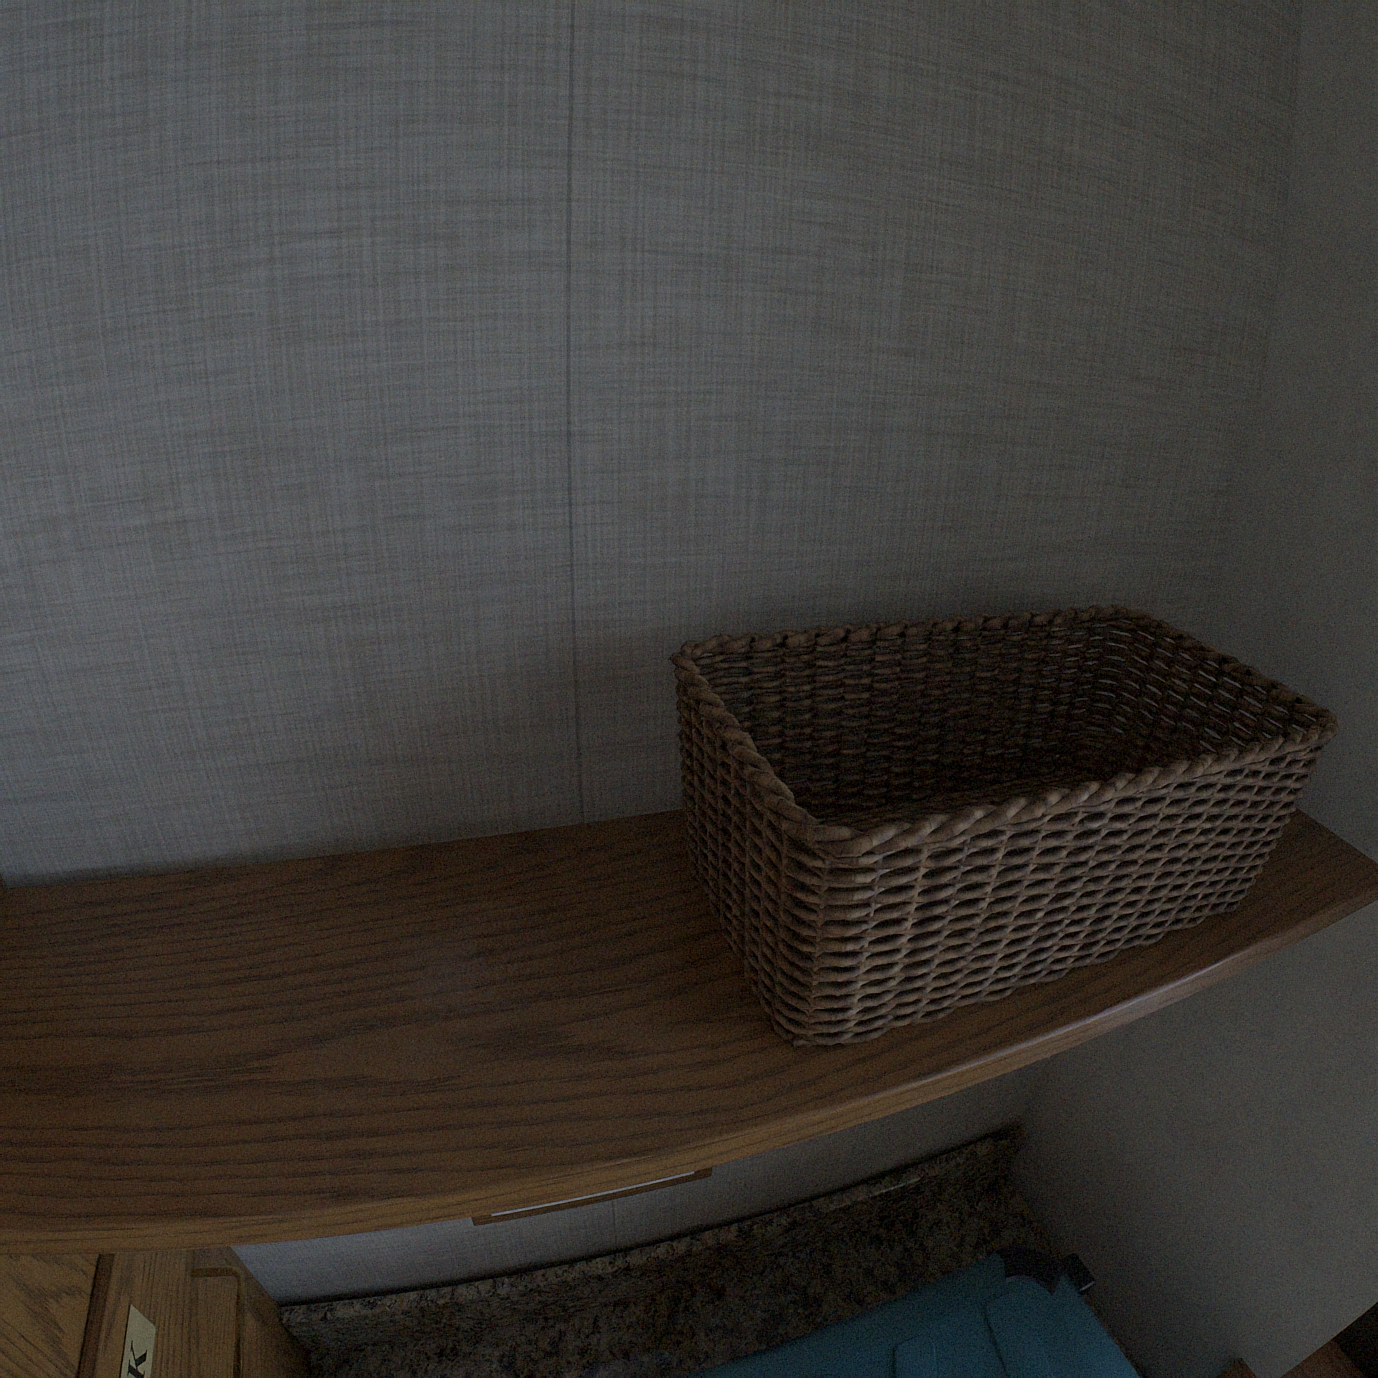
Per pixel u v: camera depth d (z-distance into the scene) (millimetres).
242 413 350
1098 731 544
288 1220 248
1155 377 502
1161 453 533
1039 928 345
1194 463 547
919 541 502
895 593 514
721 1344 745
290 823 453
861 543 490
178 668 393
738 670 443
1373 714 482
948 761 513
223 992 345
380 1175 270
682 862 464
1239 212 462
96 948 358
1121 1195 754
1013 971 353
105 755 397
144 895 401
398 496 394
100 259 294
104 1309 348
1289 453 524
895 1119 826
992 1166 908
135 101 267
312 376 354
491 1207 276
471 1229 696
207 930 383
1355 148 402
